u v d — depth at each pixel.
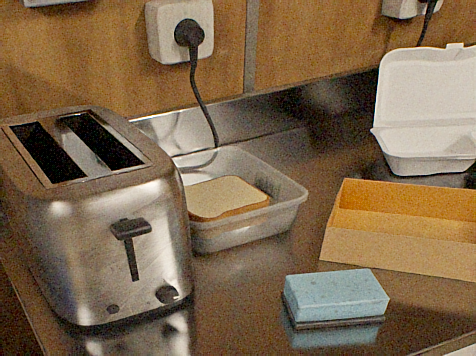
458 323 0.559
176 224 0.512
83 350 0.553
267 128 0.956
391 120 0.887
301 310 0.541
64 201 0.454
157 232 0.505
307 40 0.891
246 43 0.847
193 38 0.733
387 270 0.635
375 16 0.914
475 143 0.818
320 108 0.975
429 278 0.619
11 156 0.526
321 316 0.548
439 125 0.859
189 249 0.555
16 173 0.496
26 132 0.599
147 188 0.474
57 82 0.772
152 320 0.585
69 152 0.526
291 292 0.561
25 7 0.693
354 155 0.883
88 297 0.529
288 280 0.571
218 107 0.884
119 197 0.467
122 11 0.742
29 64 0.741
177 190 0.493
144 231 0.462
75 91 0.791
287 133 0.968
